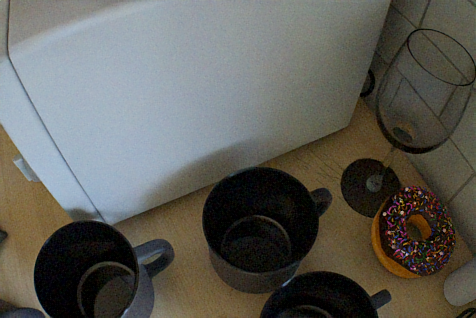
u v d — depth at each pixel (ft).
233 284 1.168
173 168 1.207
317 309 1.179
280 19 0.906
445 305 1.177
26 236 1.324
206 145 1.192
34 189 1.440
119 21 0.708
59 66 0.717
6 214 1.371
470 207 1.267
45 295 0.952
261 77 1.054
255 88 1.081
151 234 1.351
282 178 1.162
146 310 1.099
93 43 0.718
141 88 0.882
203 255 1.311
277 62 1.033
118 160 1.049
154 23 0.754
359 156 1.539
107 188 1.126
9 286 1.204
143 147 1.057
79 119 0.859
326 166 1.512
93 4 0.696
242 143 1.279
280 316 1.170
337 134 1.599
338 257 1.304
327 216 1.393
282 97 1.175
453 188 1.339
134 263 1.004
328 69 1.167
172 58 0.855
